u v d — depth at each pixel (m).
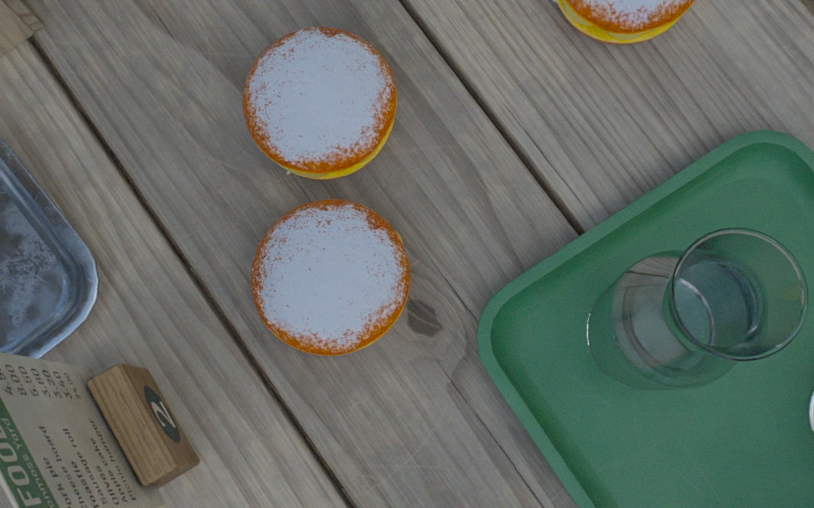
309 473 0.622
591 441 0.621
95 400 0.578
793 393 0.625
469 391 0.631
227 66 0.673
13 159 0.638
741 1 0.679
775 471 0.617
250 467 0.623
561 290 0.638
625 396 0.626
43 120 0.667
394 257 0.595
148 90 0.670
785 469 0.617
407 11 0.704
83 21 0.679
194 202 0.655
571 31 0.676
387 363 0.635
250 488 0.621
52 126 0.666
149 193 0.657
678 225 0.646
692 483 0.615
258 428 0.628
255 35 0.677
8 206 0.651
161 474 0.562
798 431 0.621
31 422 0.463
